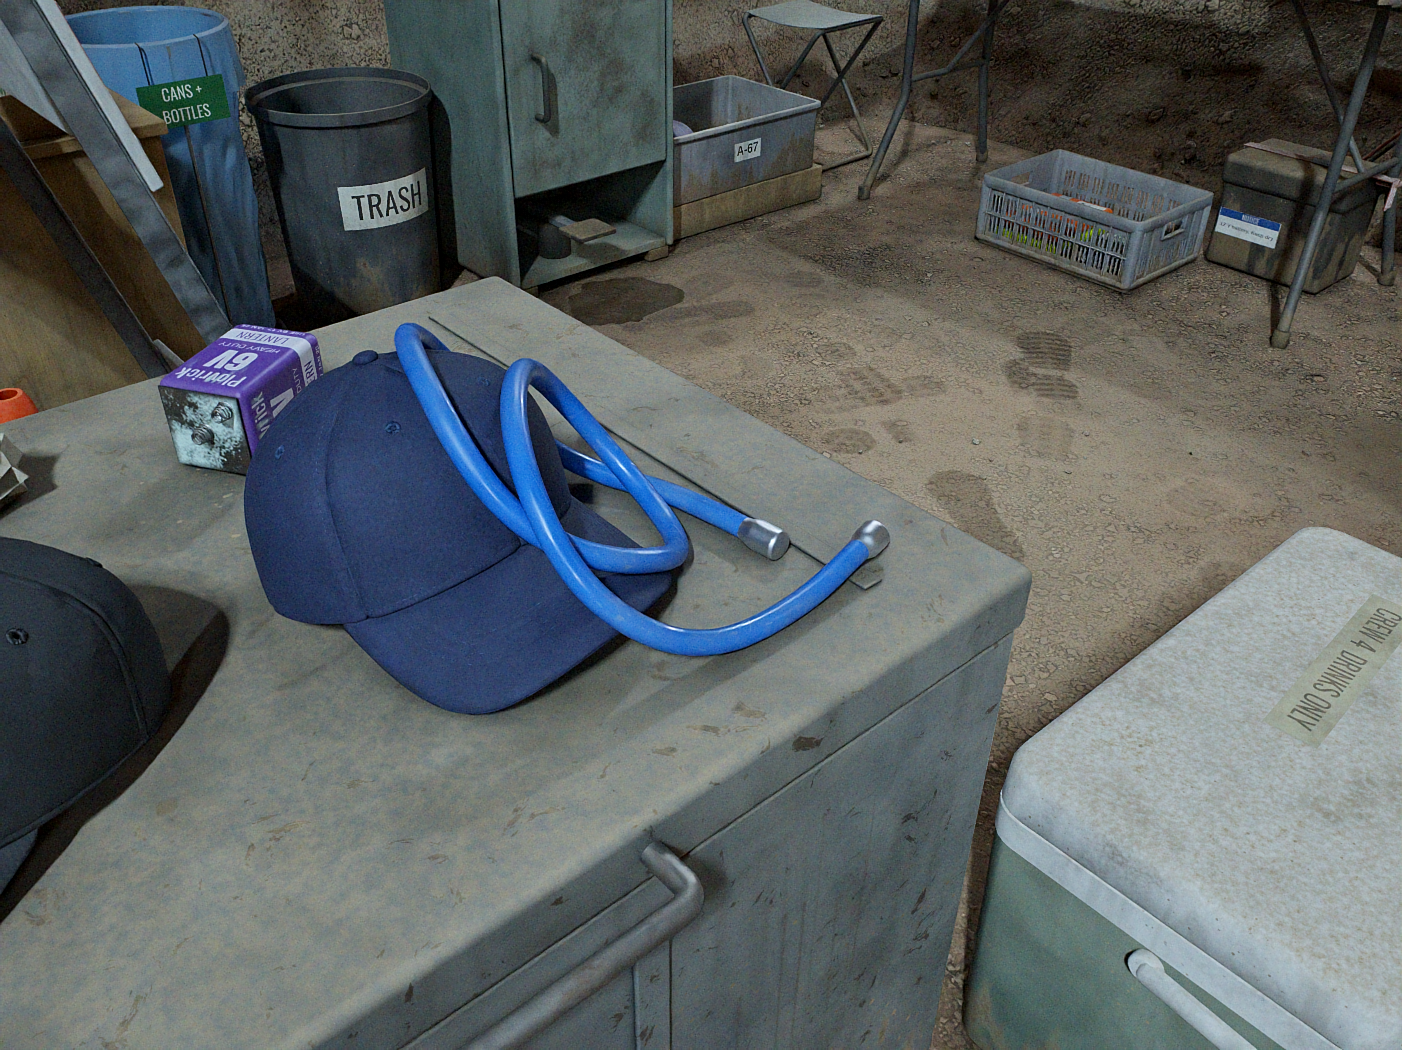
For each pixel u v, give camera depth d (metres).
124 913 0.531
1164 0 3.429
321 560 0.640
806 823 0.700
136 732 0.590
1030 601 1.812
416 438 0.639
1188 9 3.382
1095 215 2.728
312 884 0.545
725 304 2.691
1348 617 1.177
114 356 1.788
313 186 2.383
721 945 0.695
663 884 0.621
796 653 0.680
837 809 0.719
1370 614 1.181
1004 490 2.066
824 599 0.722
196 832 0.569
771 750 0.628
